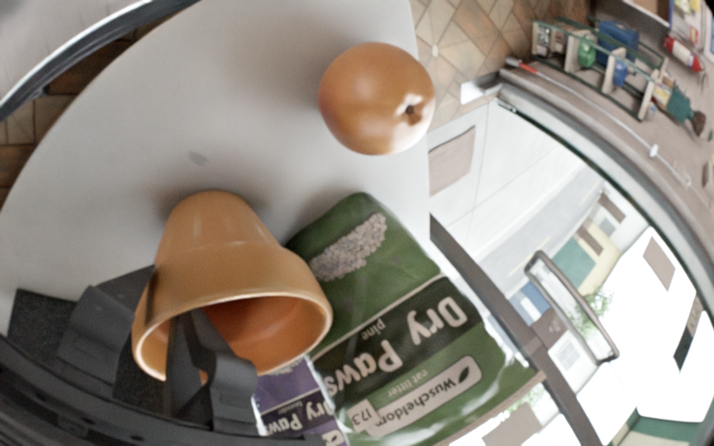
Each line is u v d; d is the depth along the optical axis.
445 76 1.046
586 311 0.446
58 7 0.093
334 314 0.226
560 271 0.526
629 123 0.661
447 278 0.213
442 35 0.881
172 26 0.114
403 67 0.138
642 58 0.516
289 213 0.274
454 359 0.168
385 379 0.185
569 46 0.815
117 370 0.190
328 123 0.175
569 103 0.840
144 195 0.184
